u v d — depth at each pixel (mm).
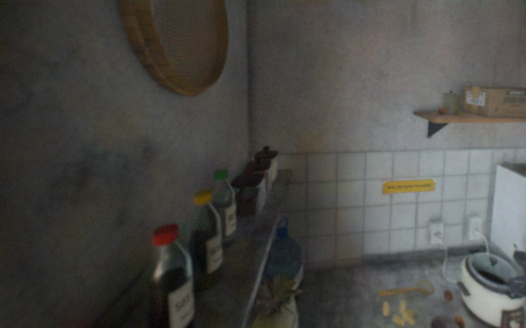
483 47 1272
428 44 1218
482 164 1340
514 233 1194
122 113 397
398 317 977
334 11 1121
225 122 828
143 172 446
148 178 459
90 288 344
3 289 249
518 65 1320
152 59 434
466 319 999
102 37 359
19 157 262
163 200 503
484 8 1249
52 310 295
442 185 1311
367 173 1228
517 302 943
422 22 1200
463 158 1315
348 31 1142
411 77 1221
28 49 269
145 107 449
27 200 269
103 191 364
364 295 1097
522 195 1149
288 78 1119
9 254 254
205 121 684
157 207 485
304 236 1207
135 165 426
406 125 1245
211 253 448
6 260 252
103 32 361
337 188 1210
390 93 1211
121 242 398
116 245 388
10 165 254
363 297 1087
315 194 1193
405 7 1177
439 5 1205
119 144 392
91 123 343
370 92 1193
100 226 359
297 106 1140
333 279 1180
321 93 1152
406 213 1292
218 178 546
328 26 1124
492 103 1068
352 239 1254
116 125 386
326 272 1221
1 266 248
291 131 1147
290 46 1105
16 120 259
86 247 338
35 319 278
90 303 345
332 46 1137
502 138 1353
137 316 401
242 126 1009
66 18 308
